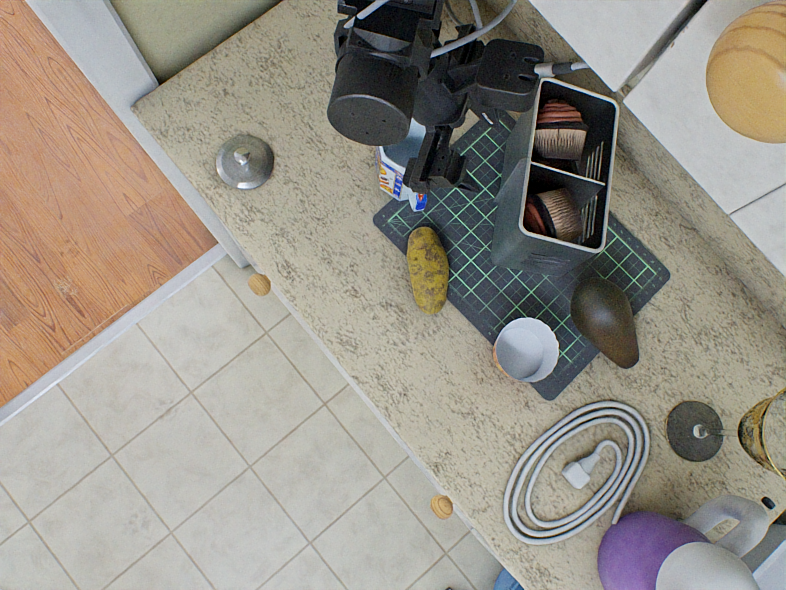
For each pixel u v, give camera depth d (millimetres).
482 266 781
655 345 782
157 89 799
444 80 535
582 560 730
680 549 611
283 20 827
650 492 749
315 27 828
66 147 1700
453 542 1584
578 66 487
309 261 772
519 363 757
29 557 1514
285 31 824
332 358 1522
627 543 676
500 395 758
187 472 1572
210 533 1550
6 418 1564
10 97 1714
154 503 1554
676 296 795
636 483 750
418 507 1594
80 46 673
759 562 780
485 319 770
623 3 215
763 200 223
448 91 542
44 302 1623
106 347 1613
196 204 1175
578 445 754
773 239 232
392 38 459
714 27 193
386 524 1582
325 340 756
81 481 1552
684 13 208
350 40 461
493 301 774
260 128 798
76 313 1623
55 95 1724
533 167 681
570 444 753
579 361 768
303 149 797
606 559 703
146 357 1615
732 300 799
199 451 1583
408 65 469
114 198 1684
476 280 778
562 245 661
